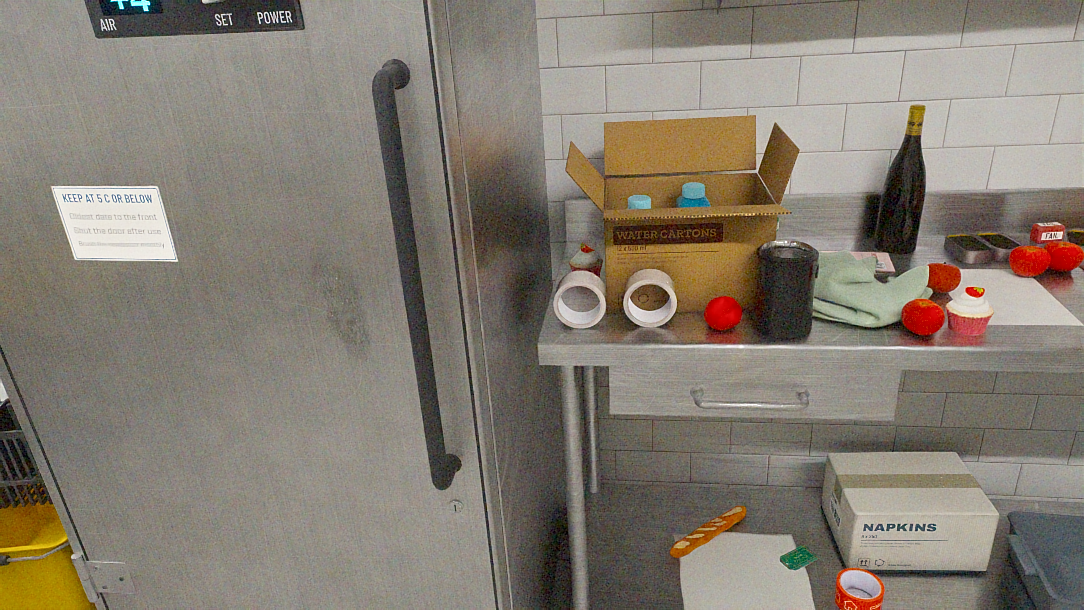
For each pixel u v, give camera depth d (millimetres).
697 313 1423
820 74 1594
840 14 1541
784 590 1704
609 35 1613
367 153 948
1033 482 1944
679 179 1534
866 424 1935
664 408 1399
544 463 1729
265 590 1310
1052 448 1896
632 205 1410
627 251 1384
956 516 1654
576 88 1669
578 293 1535
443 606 1272
